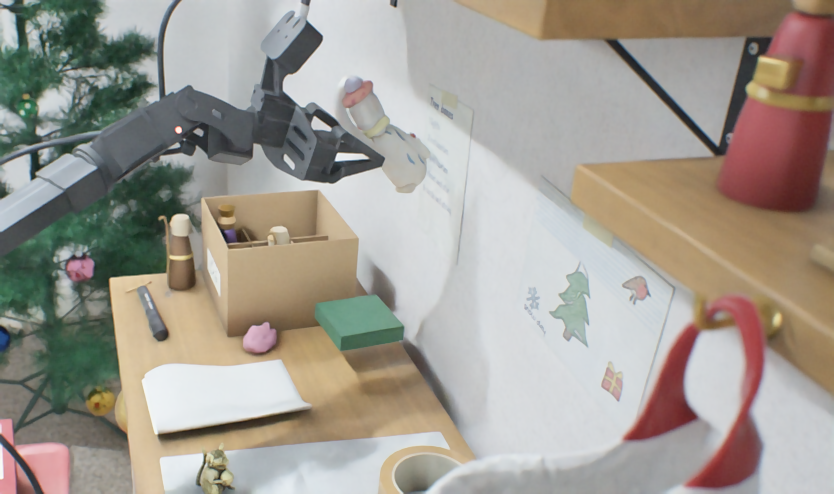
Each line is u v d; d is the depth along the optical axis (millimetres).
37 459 1490
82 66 1810
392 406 1039
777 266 344
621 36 443
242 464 932
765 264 345
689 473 366
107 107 1942
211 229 1205
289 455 948
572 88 766
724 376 608
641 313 692
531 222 852
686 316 642
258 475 917
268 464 934
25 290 1776
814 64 373
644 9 440
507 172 895
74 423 2179
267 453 950
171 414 975
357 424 1005
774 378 563
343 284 1182
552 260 819
